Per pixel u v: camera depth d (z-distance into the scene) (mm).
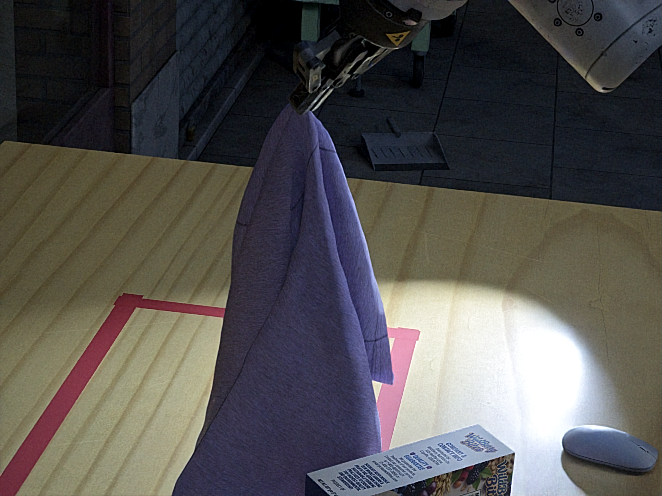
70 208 2366
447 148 5170
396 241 2318
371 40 1305
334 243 1446
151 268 2187
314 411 1498
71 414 1813
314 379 1485
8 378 1882
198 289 2133
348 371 1478
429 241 2324
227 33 5486
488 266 2253
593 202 4800
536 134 5342
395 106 5534
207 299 2107
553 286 2203
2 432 1769
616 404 1902
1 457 1721
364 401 1494
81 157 2563
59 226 2303
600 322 2106
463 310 2117
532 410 1878
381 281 2188
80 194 2419
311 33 5683
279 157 1437
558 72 6005
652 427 1856
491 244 2326
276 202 1446
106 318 2039
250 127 5255
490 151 5165
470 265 2253
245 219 1503
